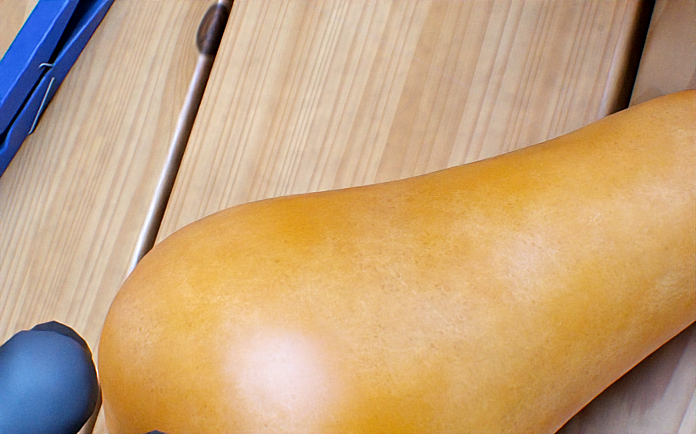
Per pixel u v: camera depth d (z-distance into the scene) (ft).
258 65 0.778
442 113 0.686
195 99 0.808
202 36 0.816
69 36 0.872
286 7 0.781
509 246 0.475
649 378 0.571
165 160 0.798
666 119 0.506
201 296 0.466
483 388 0.462
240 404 0.444
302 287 0.461
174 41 0.830
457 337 0.459
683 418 0.556
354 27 0.744
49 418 0.324
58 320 0.803
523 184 0.495
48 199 0.848
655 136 0.499
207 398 0.448
